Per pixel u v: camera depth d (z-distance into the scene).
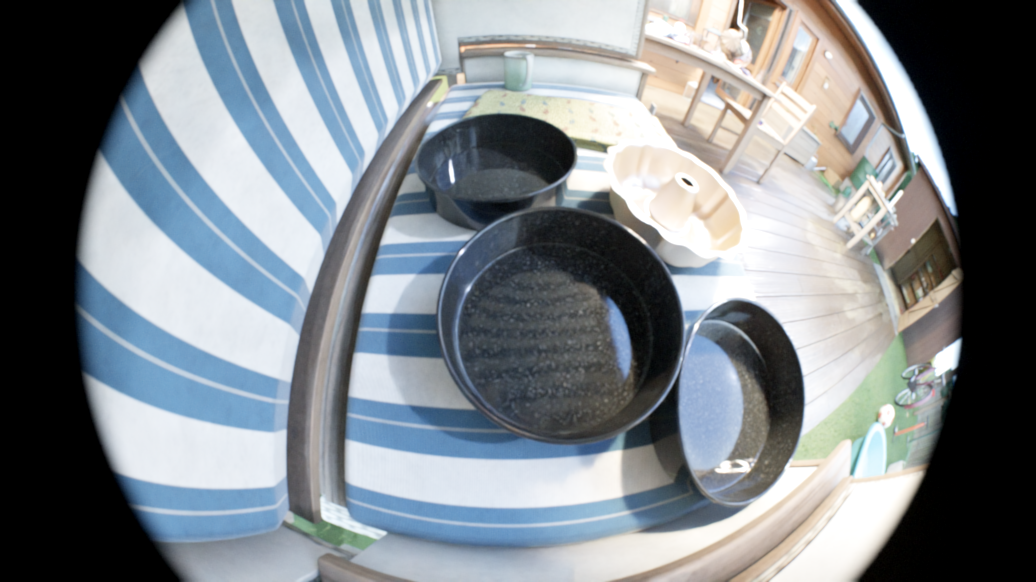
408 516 0.194
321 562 0.079
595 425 0.246
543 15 0.461
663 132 0.499
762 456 0.198
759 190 1.319
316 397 0.228
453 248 0.346
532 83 0.652
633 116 0.531
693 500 0.196
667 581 0.083
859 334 0.766
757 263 0.986
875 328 0.768
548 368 0.275
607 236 0.307
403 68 0.366
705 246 0.359
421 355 0.280
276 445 0.143
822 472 0.092
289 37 0.097
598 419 0.250
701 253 0.258
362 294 0.386
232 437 0.093
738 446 0.219
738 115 1.104
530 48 0.566
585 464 0.229
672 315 0.250
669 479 0.213
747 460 0.208
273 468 0.126
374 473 0.213
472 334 0.292
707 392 0.257
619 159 0.359
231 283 0.120
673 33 0.653
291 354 0.202
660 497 0.204
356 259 0.432
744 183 1.324
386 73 0.313
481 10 0.441
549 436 0.198
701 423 0.240
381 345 0.282
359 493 0.199
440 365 0.275
